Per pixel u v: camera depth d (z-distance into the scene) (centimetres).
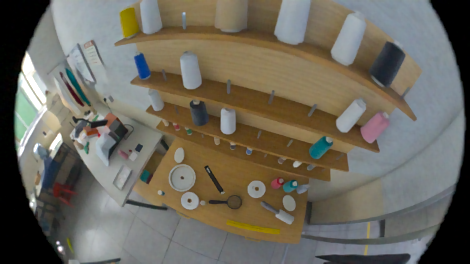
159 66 42.2
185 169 75.5
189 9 24.2
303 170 56.3
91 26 29.2
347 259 26.7
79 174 109.9
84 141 77.3
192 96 36.1
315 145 43.0
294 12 15.5
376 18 12.4
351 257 27.3
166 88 37.5
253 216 61.3
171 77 41.7
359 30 12.8
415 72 12.1
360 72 18.9
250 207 64.6
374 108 27.4
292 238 52.1
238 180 74.6
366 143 29.4
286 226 57.2
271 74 33.8
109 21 28.5
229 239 111.7
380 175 54.7
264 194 69.9
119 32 33.5
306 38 23.4
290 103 36.9
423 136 20.8
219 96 36.2
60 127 84.6
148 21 21.9
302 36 19.0
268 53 29.5
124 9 18.9
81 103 94.1
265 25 24.2
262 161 58.6
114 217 95.4
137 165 77.7
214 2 22.1
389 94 16.1
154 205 101.8
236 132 50.8
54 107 58.8
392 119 27.6
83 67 62.1
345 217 73.9
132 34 26.0
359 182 69.3
